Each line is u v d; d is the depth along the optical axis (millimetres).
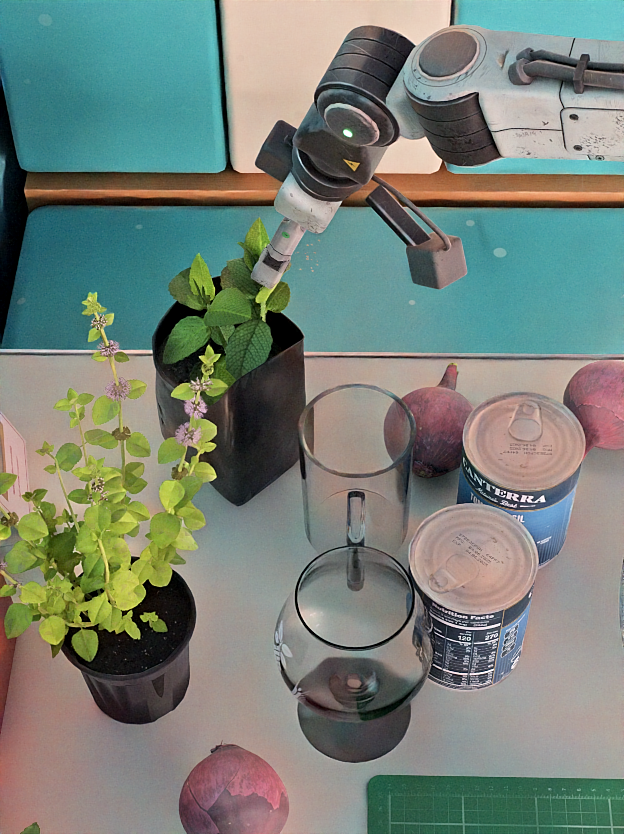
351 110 733
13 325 1647
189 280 1105
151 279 1680
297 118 1691
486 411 1090
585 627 1104
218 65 1653
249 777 960
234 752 980
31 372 1266
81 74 1656
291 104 1677
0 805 1029
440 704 1068
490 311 1640
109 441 923
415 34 1605
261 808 956
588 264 1680
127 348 1619
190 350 1107
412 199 1760
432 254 813
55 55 1639
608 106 674
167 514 948
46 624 956
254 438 1124
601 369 1163
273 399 1109
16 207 1858
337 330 1628
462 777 1030
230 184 1764
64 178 1777
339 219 1732
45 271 1692
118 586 942
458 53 696
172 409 1150
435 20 1592
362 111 732
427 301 1651
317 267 1686
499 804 1018
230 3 1585
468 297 1653
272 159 842
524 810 1015
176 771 1041
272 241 894
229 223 1732
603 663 1085
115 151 1733
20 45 1631
